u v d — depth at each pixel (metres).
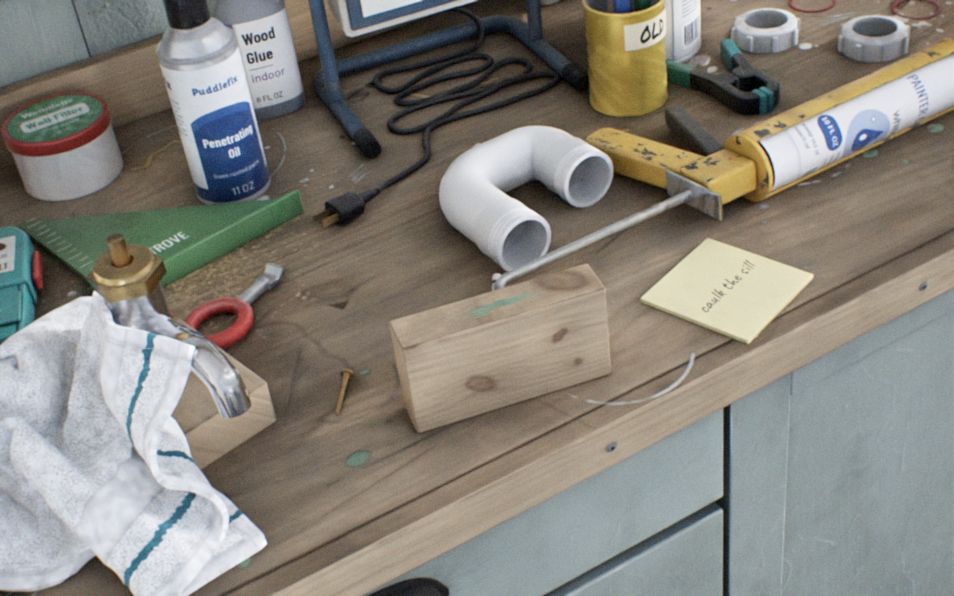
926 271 0.956
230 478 0.856
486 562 0.940
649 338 0.920
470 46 1.315
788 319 0.919
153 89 1.262
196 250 1.045
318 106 1.251
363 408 0.896
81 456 0.842
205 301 1.018
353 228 1.076
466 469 0.838
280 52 1.208
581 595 1.020
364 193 1.092
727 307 0.931
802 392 1.050
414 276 1.012
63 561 0.804
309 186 1.136
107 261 0.836
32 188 1.167
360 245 1.055
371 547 0.796
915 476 1.211
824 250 0.978
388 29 1.364
